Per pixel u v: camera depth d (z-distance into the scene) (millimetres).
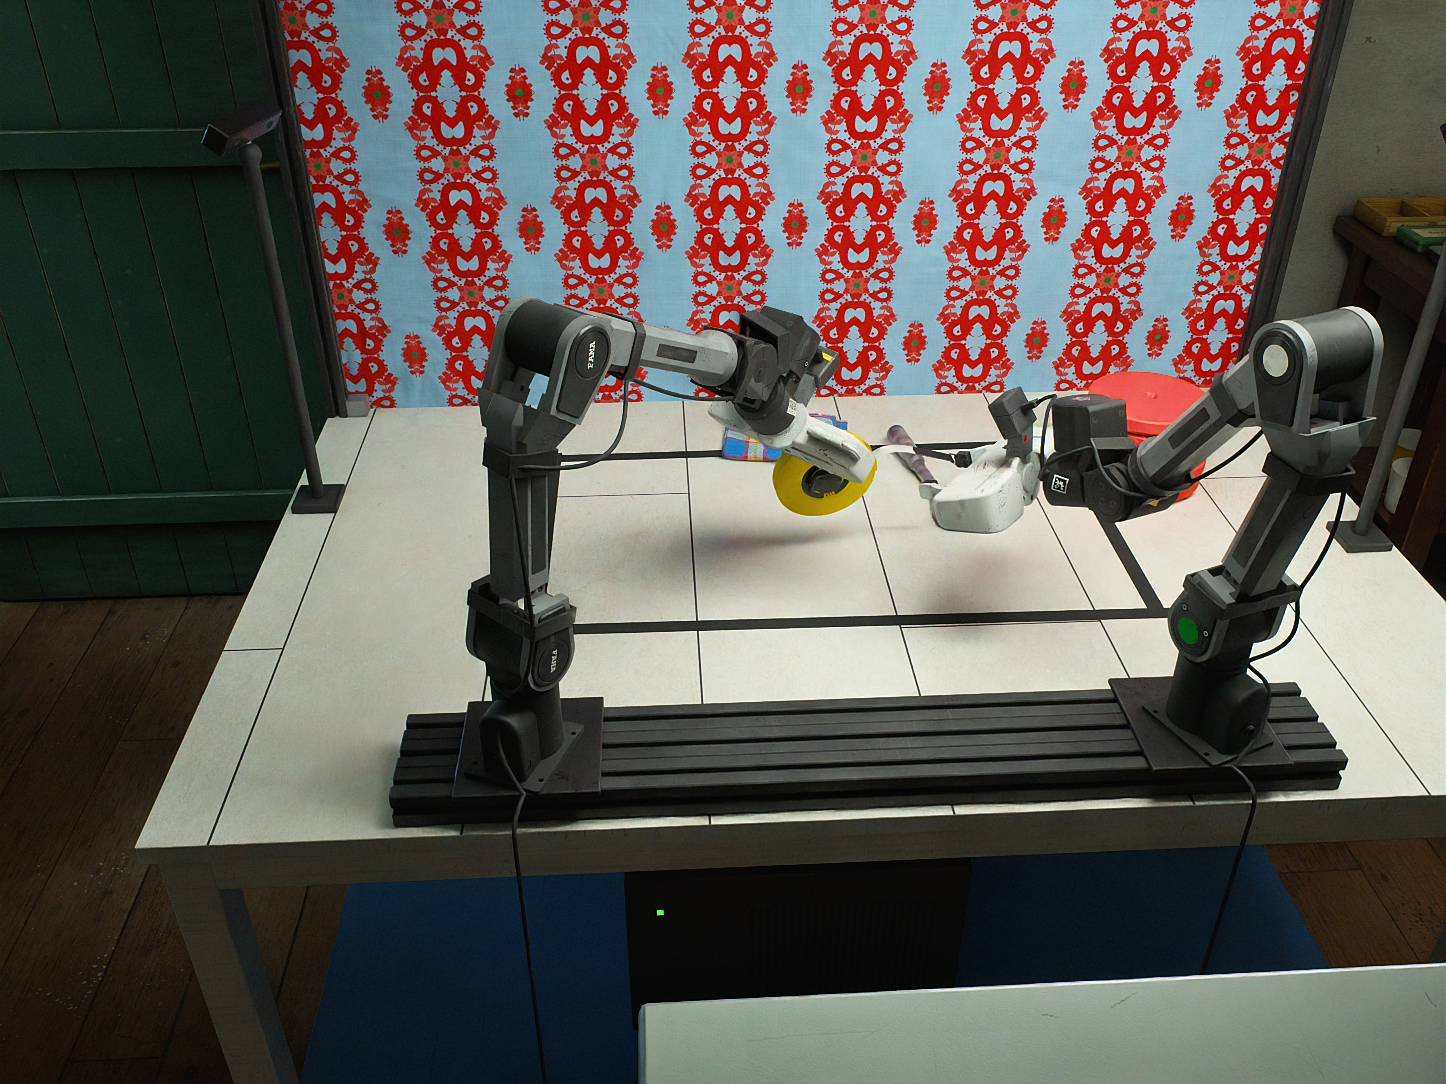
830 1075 121
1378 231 2642
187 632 2848
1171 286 1913
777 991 1680
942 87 1735
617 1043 1690
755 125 1749
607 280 1858
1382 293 2657
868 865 1573
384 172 1755
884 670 1409
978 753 1236
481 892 1909
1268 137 1798
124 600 2952
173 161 2403
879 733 1262
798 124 1751
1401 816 1274
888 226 1837
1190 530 1654
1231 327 1955
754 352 1262
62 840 2317
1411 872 2252
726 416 1442
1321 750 1240
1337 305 2819
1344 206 2753
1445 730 1325
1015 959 1805
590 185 1781
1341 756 1232
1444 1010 127
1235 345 1972
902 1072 121
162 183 2443
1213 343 1968
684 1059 122
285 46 1654
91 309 2571
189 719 2598
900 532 1650
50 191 2439
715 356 1228
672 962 1636
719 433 1880
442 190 1773
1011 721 1276
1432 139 2684
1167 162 1809
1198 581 1162
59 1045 1957
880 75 1722
